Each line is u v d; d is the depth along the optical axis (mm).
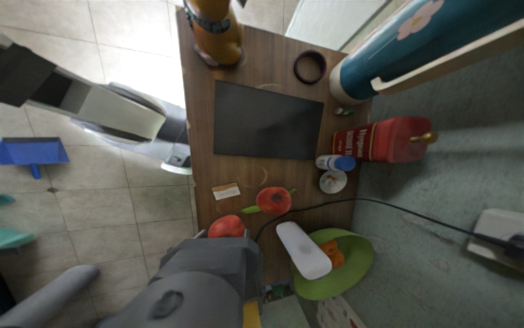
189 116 203
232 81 210
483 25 113
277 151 245
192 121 206
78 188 775
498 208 160
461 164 184
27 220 743
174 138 715
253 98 214
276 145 242
